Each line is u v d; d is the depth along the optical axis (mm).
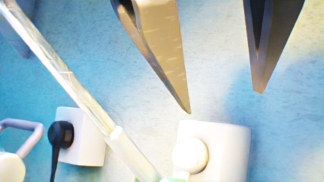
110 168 1078
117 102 1082
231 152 836
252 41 400
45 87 1260
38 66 1289
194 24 963
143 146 1021
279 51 387
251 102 864
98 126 562
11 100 1358
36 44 519
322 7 792
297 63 813
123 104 1070
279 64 835
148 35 349
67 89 542
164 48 357
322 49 786
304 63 805
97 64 1137
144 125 1024
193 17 967
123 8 378
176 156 846
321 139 773
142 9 340
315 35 796
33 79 1298
